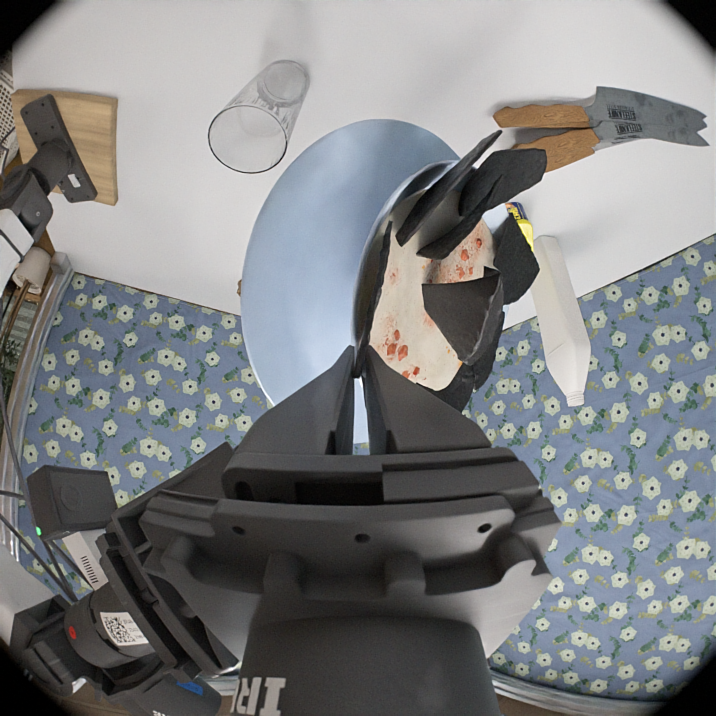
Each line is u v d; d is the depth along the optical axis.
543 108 0.222
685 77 0.109
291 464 0.053
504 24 0.157
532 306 0.653
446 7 0.153
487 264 0.202
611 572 0.367
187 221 0.433
